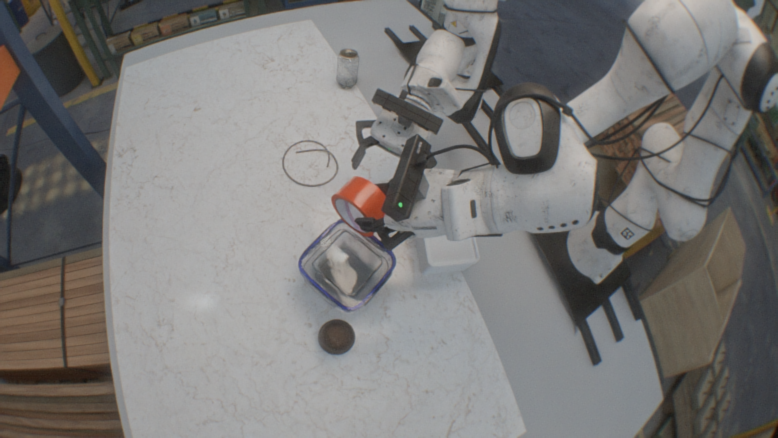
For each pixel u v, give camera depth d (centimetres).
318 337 56.7
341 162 82.2
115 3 357.3
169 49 116.3
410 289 64.2
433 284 64.4
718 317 51.0
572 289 57.6
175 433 49.0
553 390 48.1
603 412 41.5
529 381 50.4
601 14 359.3
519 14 306.5
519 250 66.9
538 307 59.0
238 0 269.7
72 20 351.1
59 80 232.6
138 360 57.0
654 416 79.6
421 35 111.5
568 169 27.3
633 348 47.9
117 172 83.6
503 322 58.4
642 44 19.3
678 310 81.0
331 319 61.7
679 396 71.8
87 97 240.2
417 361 56.0
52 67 218.7
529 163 30.0
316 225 73.1
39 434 67.8
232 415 51.6
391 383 54.1
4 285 97.2
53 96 77.0
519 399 48.7
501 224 34.2
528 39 273.1
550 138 28.1
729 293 66.8
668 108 110.1
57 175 194.4
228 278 67.0
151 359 57.2
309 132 88.0
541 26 294.5
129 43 236.3
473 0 47.5
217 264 68.7
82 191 185.9
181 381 55.0
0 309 91.2
